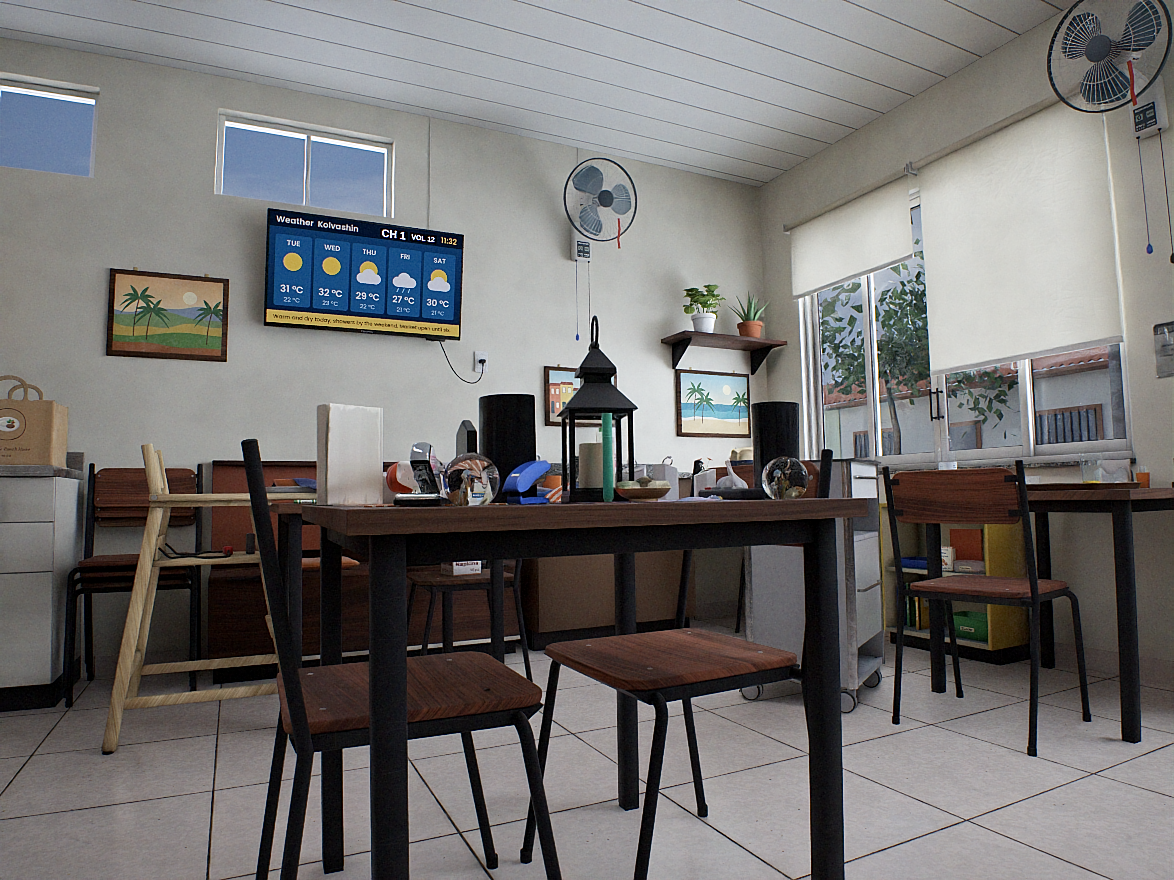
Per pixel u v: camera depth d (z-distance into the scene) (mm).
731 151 4422
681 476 3947
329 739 1003
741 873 1431
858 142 4147
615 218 4043
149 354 3260
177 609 3254
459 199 3995
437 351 3881
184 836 1601
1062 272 3040
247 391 3453
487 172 4080
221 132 3540
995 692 2665
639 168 4533
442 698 1112
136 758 2097
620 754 1765
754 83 3672
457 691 1152
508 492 1106
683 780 1922
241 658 2777
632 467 1129
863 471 2688
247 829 1643
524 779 1948
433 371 3863
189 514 3195
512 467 1108
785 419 1241
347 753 2157
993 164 3333
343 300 3585
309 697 1120
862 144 4120
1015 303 3235
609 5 3057
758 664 1321
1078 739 2123
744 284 4833
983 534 3390
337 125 3728
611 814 1721
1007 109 3312
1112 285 2854
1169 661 2668
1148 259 2770
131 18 3019
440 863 1490
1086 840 1499
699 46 3356
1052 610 3012
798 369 4583
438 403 3863
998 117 3354
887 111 3948
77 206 3184
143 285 3267
